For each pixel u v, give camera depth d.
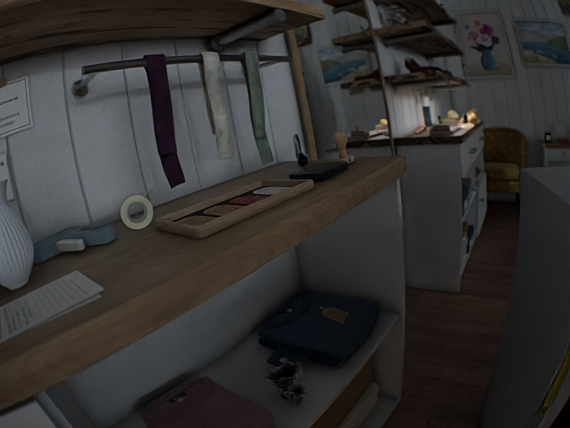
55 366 0.201
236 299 0.848
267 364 0.748
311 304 0.892
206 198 0.649
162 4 0.456
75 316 0.242
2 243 0.289
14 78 0.409
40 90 0.460
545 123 2.236
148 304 0.277
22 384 0.170
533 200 0.542
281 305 0.917
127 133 0.620
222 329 0.813
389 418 0.956
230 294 0.833
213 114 0.616
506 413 0.533
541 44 1.947
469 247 1.826
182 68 0.707
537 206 0.519
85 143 0.551
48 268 0.383
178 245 0.394
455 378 1.040
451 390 0.988
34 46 0.393
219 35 0.743
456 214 1.508
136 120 0.634
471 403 0.883
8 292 0.307
